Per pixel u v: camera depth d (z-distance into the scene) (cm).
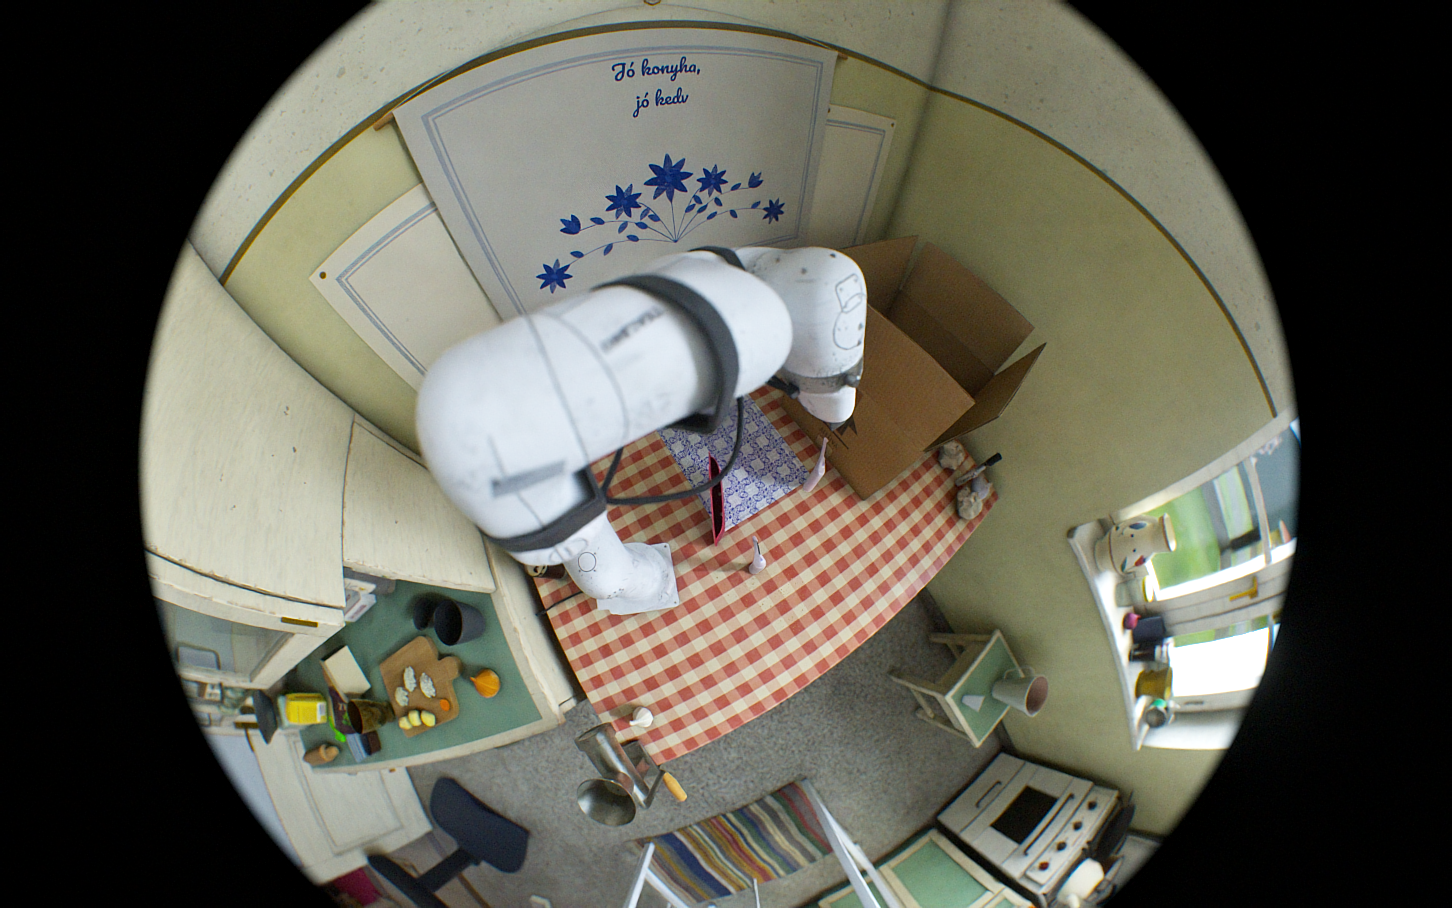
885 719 101.8
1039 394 45.8
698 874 67.0
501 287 31.5
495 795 78.4
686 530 62.8
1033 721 63.5
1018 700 52.3
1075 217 19.7
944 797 76.6
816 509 64.3
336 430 22.2
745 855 73.1
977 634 92.5
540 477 11.6
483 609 46.8
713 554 60.8
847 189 44.4
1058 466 46.6
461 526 47.2
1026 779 50.9
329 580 15.1
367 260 16.2
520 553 15.9
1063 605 51.2
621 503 17.9
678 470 68.2
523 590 58.1
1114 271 18.3
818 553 60.5
